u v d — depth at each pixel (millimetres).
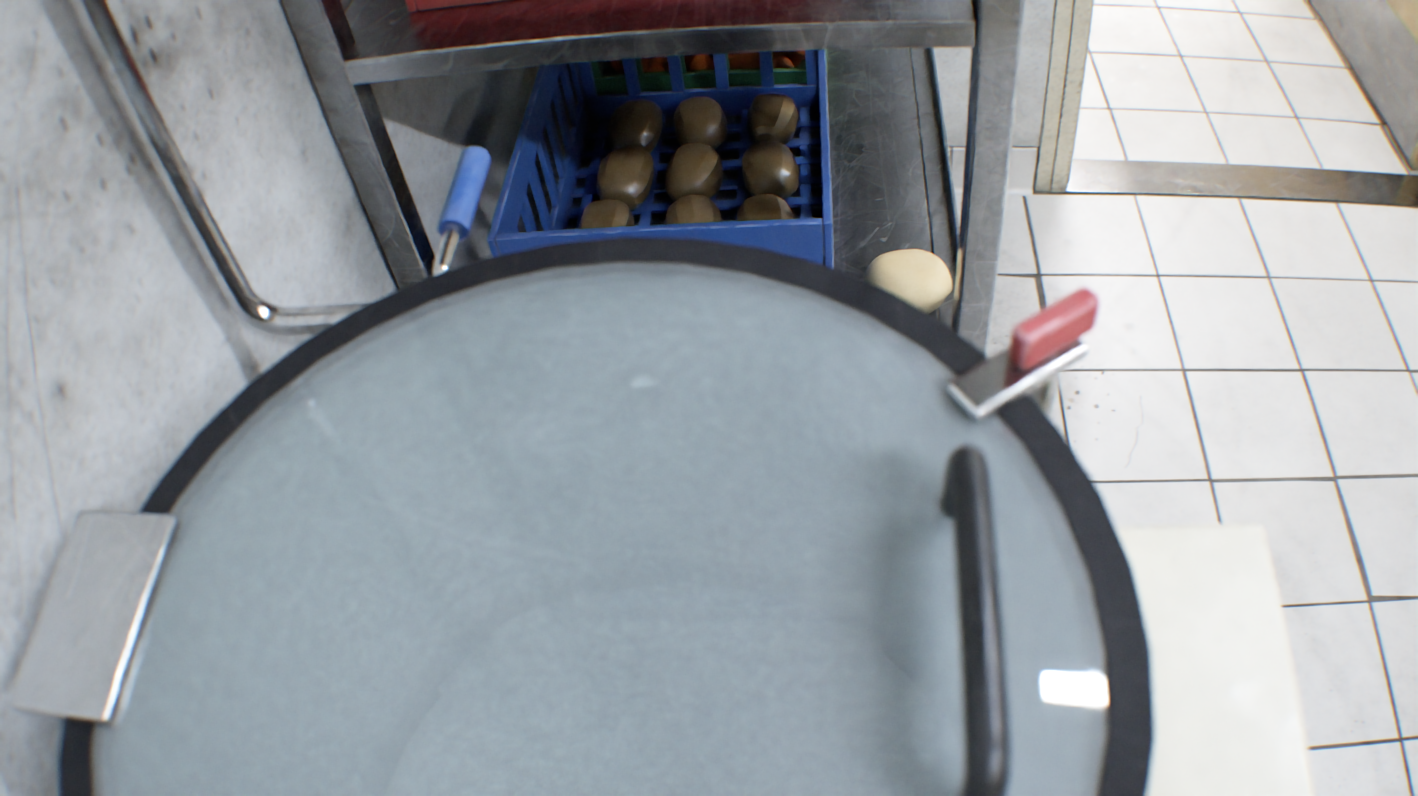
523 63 703
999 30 653
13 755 418
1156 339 1706
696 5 693
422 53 699
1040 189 1950
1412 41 1831
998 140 724
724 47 685
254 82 648
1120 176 1960
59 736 453
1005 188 758
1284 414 1584
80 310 485
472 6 730
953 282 1060
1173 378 1652
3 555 424
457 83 1031
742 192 1162
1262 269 1781
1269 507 1484
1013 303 1787
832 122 1240
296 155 713
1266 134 2016
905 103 1251
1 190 418
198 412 598
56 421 466
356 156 773
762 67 1209
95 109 485
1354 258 1778
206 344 607
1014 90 689
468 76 1062
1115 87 2146
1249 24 2280
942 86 1796
